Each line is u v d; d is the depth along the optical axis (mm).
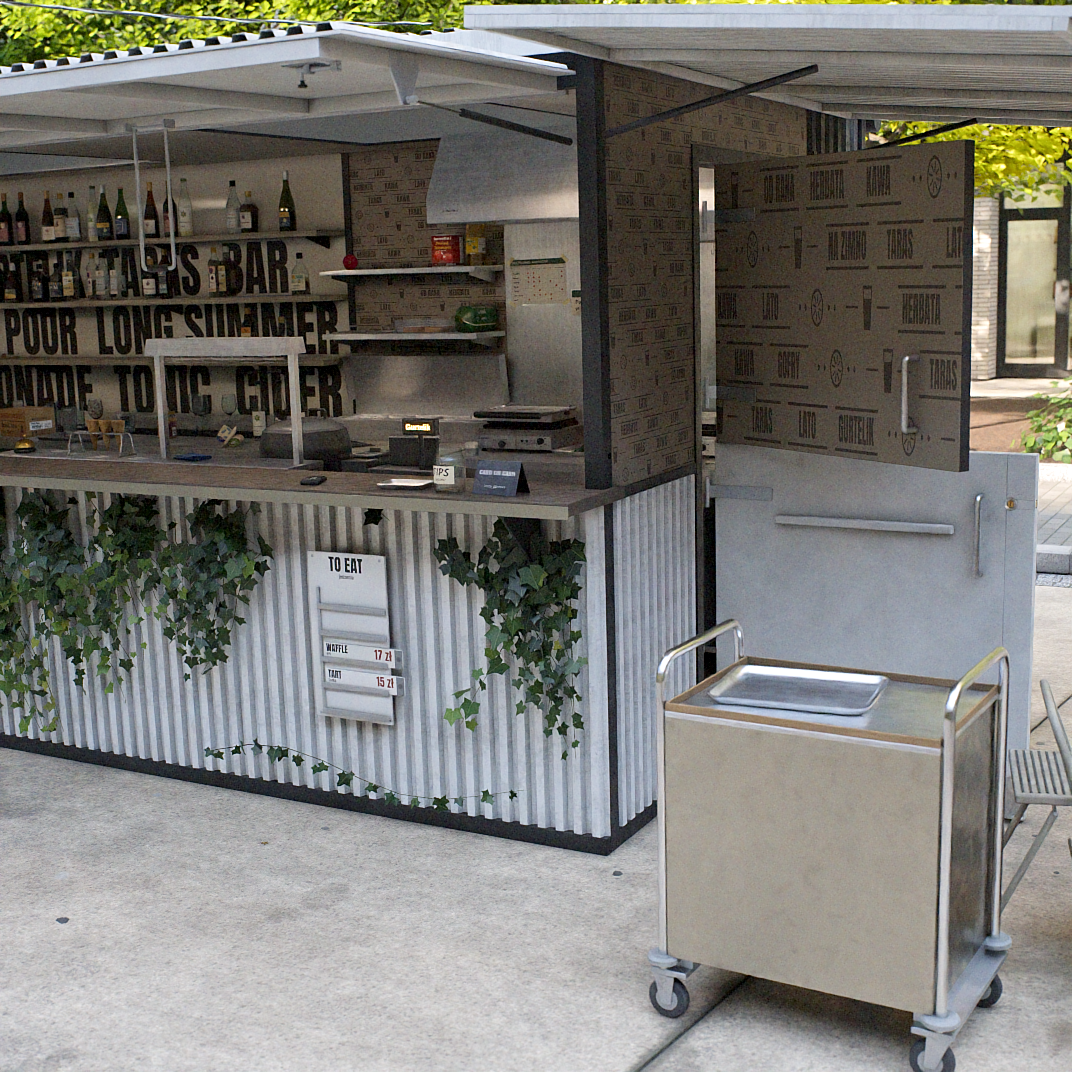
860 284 4282
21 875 4457
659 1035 3434
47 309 8642
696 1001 3588
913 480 4617
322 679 4826
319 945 3947
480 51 3681
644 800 4737
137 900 4260
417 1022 3526
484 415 6833
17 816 4952
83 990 3722
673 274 4666
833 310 4387
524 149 6403
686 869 3389
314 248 7709
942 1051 3154
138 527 5055
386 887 4310
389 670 4703
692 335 4829
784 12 3125
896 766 3083
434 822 4773
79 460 5380
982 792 3349
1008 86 4468
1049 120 5677
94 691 5431
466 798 4727
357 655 4744
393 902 4206
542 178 6310
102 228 8145
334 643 4779
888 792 3102
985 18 2938
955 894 3218
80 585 5243
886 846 3125
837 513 4760
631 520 4518
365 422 7427
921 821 3075
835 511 4762
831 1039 3389
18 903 4255
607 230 4242
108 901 4257
